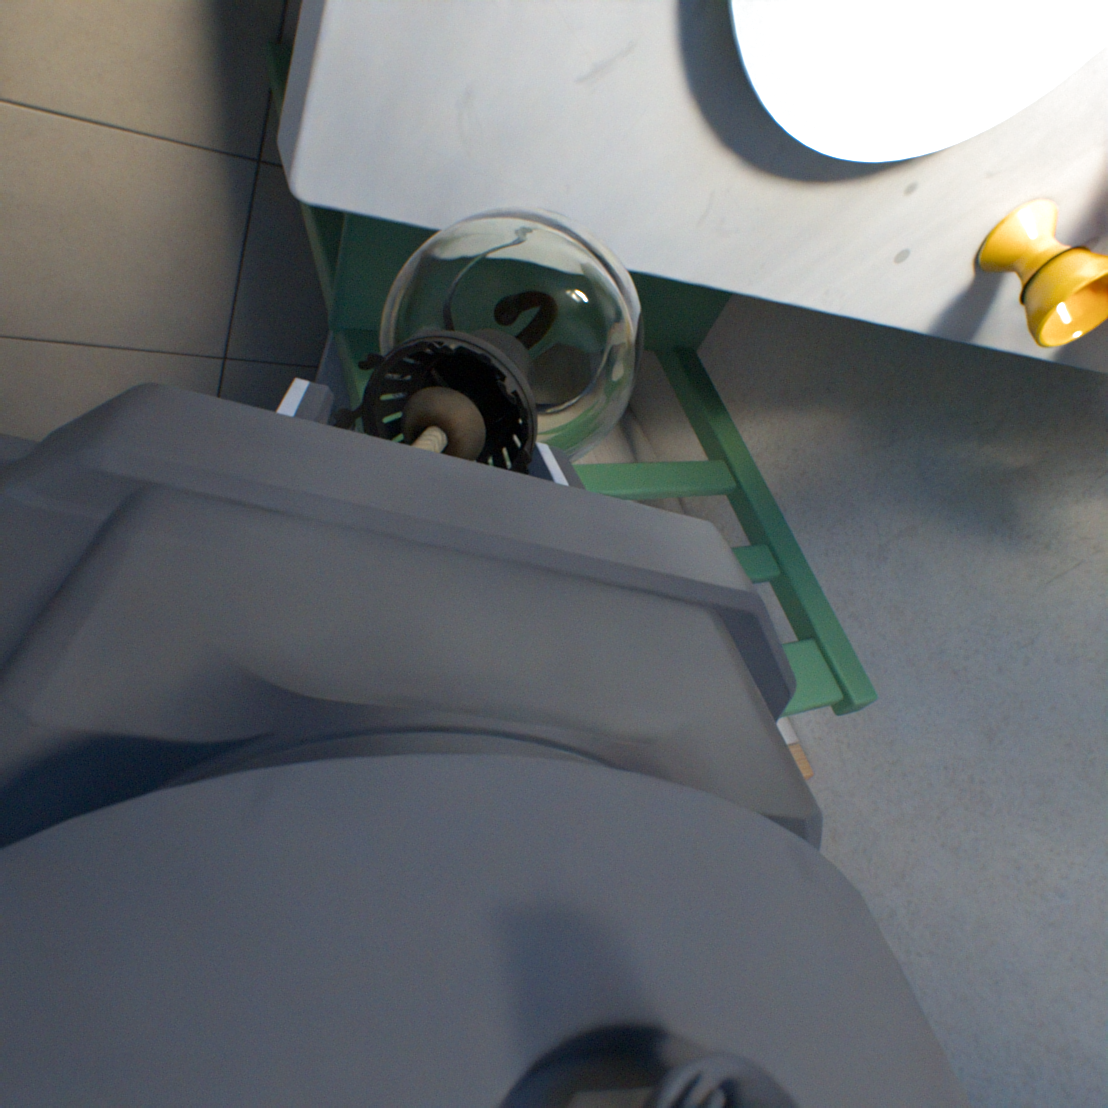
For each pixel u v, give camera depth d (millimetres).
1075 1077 657
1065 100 349
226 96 910
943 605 743
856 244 380
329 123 248
